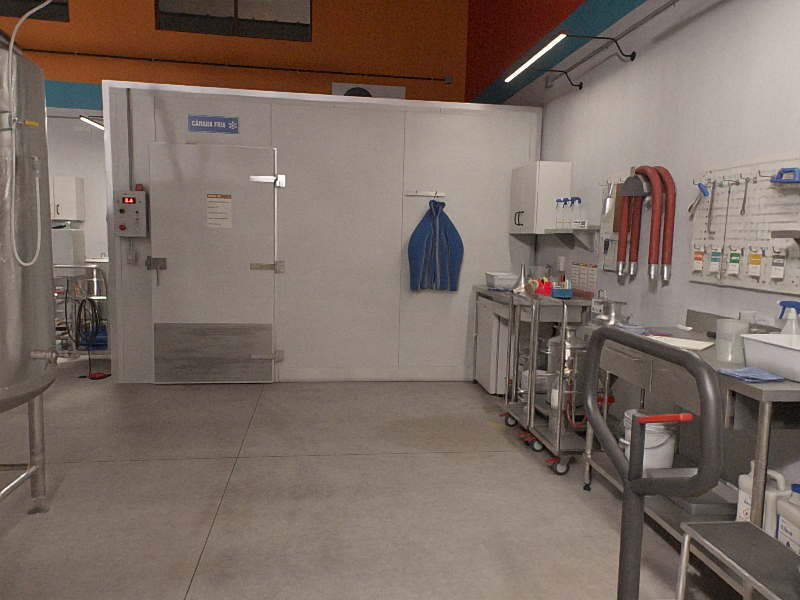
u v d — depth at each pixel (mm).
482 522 2984
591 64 4707
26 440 3968
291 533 2827
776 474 2446
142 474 3461
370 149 5499
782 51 2787
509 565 2607
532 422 3970
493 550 2725
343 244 5564
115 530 2825
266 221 5360
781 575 1661
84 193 8297
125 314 5382
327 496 3226
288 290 5546
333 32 8484
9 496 3160
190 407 4761
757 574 1660
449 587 2432
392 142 5518
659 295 3723
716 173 3167
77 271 5726
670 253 3519
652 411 3350
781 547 1812
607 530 2947
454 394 5353
